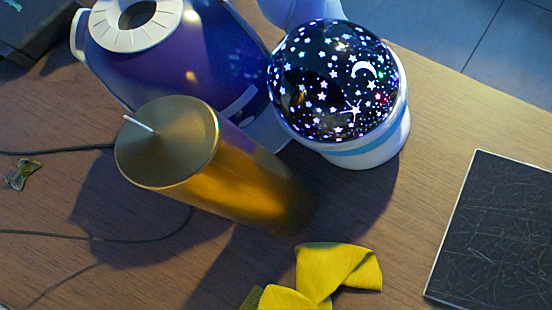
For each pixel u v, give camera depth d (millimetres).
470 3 1194
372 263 414
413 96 480
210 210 313
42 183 441
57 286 408
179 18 324
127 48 314
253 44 370
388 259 420
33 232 364
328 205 437
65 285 408
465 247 417
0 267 413
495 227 424
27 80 479
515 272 410
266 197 337
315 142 367
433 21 1173
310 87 328
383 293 410
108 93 475
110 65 320
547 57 1140
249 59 365
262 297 386
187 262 417
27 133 458
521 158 457
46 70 484
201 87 340
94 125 462
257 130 459
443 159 456
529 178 441
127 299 405
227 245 423
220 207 308
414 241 427
